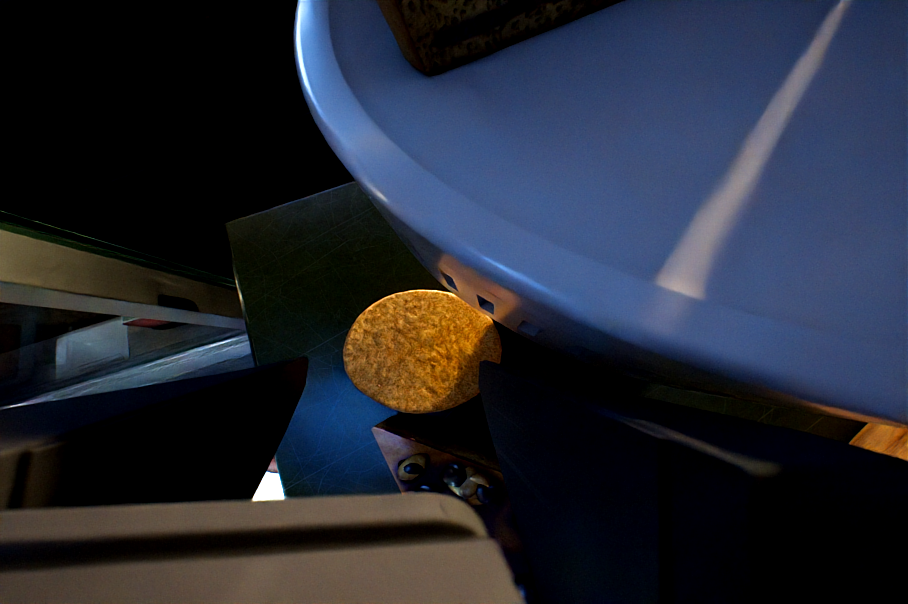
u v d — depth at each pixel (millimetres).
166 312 240
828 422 136
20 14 910
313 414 172
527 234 52
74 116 1208
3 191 1461
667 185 52
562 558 51
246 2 1048
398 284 189
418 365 146
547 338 83
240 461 60
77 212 1590
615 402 50
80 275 188
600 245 51
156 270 239
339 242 205
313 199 220
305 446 167
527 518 63
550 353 163
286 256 208
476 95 65
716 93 56
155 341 525
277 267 207
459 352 146
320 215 215
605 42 64
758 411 141
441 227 55
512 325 94
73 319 1373
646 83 60
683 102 57
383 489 155
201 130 1401
